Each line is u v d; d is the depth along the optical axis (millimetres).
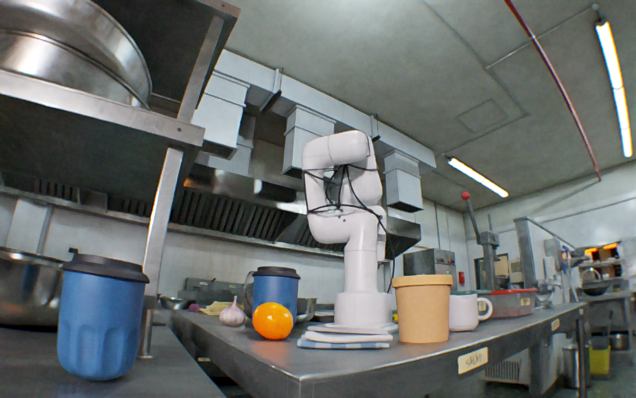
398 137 4029
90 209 2657
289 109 3199
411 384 262
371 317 576
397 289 439
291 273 514
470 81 3024
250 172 4195
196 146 450
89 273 215
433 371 286
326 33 2563
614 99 2806
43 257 711
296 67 3013
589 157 4289
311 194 715
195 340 531
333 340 348
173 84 775
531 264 2169
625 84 2515
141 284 261
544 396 1795
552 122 3522
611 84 2584
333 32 2548
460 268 6852
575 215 5070
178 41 626
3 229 2164
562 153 4284
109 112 373
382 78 3127
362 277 624
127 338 231
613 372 1980
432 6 2175
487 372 2537
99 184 613
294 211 3358
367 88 3305
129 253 2965
